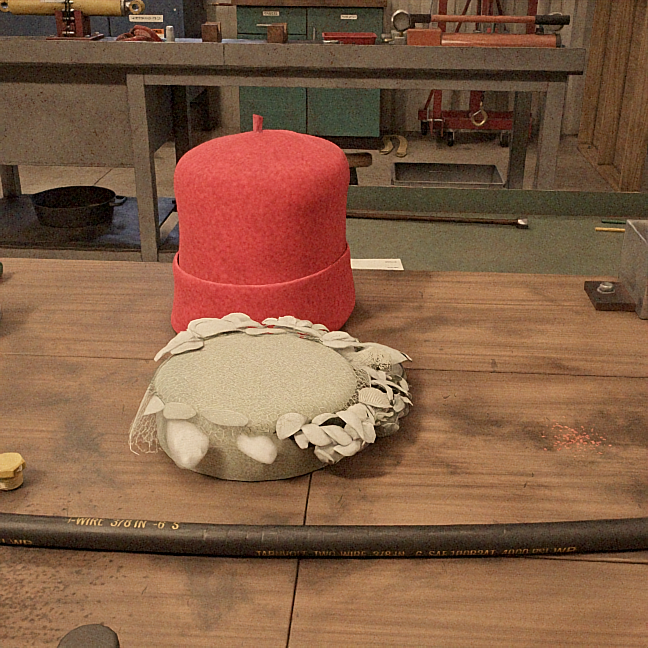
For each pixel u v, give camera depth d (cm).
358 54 274.7
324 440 58.7
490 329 84.4
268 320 73.5
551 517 57.3
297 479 61.0
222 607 49.4
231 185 74.1
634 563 53.4
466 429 67.4
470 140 572.8
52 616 48.7
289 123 537.9
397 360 70.4
